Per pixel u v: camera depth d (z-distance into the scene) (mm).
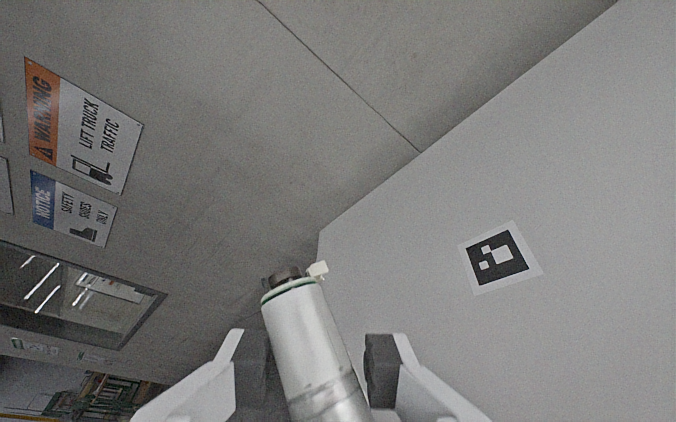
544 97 427
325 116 648
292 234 997
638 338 230
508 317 314
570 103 386
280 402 1794
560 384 253
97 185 866
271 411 1822
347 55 549
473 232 407
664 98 300
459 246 414
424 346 379
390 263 517
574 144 353
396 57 546
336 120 654
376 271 537
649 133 295
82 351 2455
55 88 632
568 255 298
